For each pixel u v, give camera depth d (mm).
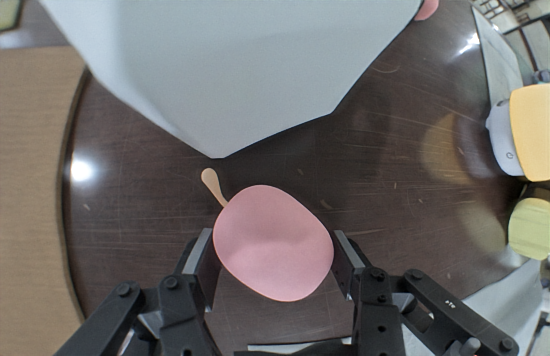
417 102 166
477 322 56
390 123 149
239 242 59
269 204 69
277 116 66
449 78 197
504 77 299
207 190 78
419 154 165
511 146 200
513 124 182
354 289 77
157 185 58
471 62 233
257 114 54
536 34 1271
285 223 70
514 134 184
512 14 4663
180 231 67
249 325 84
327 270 85
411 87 163
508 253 273
